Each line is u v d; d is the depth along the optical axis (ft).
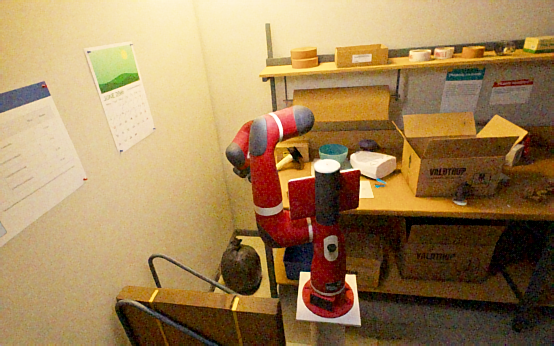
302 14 6.159
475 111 6.420
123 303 3.780
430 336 5.998
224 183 8.333
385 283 6.412
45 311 3.081
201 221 6.837
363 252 6.791
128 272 4.354
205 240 7.058
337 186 3.219
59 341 3.241
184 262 6.036
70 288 3.378
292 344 6.073
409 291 6.184
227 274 7.071
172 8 5.561
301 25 6.257
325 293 3.790
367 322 6.377
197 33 6.618
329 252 3.553
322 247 3.563
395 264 6.841
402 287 6.285
